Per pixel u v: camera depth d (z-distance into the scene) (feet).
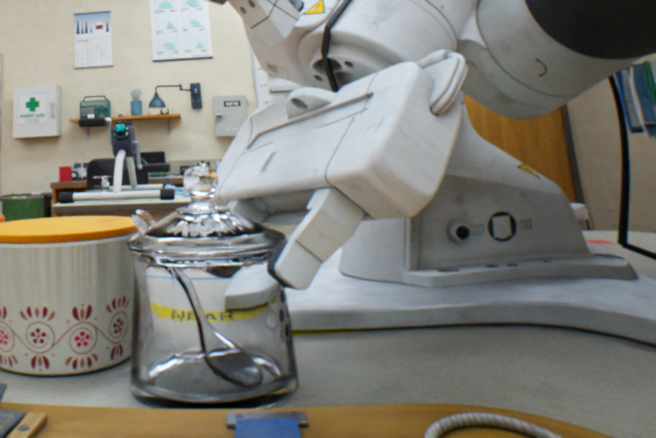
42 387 1.047
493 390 0.889
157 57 15.178
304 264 0.923
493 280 1.381
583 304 1.155
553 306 1.165
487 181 1.515
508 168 1.538
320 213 0.926
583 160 12.904
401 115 0.882
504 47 1.198
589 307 1.150
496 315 1.191
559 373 0.958
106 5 15.762
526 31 1.128
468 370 0.966
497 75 1.246
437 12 1.196
